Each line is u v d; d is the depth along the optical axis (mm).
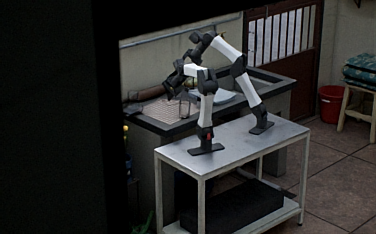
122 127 402
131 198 3825
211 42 3466
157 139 3435
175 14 406
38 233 342
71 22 316
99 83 378
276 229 3757
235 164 3182
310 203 4034
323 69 5269
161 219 3475
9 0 289
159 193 3399
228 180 4329
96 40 367
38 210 337
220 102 3680
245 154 3236
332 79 5393
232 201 3590
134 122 3558
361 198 4086
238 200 3599
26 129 316
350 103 5323
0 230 324
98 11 362
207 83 3093
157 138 3432
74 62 325
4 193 318
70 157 341
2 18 289
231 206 3538
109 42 374
